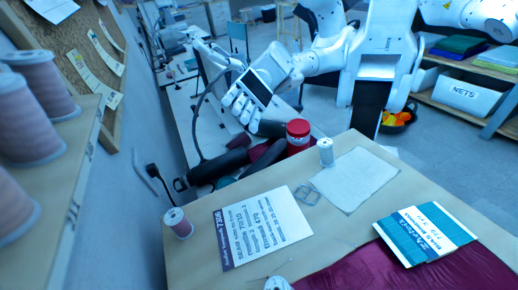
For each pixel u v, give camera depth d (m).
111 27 0.776
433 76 2.017
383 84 0.702
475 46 1.712
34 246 0.096
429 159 1.611
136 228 0.350
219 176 0.725
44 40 0.287
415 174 0.382
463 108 1.774
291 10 5.554
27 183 0.124
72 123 0.178
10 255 0.092
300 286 0.277
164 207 0.546
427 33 2.102
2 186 0.091
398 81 0.669
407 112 1.901
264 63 0.446
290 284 0.281
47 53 0.162
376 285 0.267
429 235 0.287
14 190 0.097
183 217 0.330
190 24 4.847
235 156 0.728
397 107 0.708
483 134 1.674
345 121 2.091
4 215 0.092
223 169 0.716
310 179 0.404
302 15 1.942
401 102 0.690
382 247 0.299
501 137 1.677
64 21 0.380
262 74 0.447
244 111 0.346
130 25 1.572
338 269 0.283
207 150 0.878
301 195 0.381
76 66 0.348
